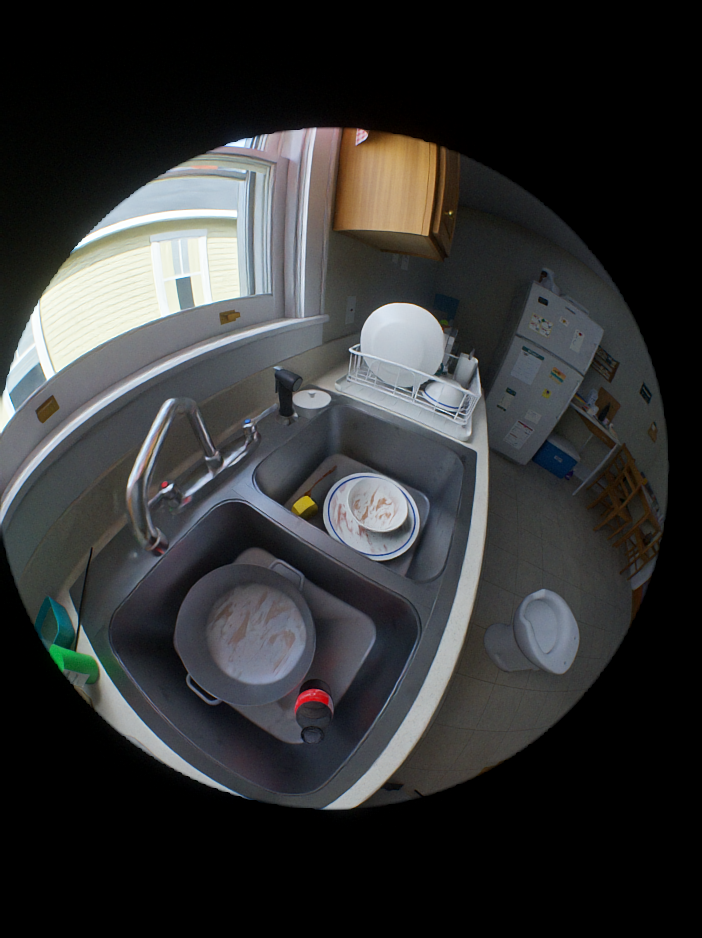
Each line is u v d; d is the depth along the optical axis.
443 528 0.389
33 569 0.104
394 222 0.334
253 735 0.178
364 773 0.091
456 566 0.295
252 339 0.413
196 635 0.288
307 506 0.488
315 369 0.699
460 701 0.610
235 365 0.427
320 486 0.609
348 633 0.361
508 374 1.399
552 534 1.297
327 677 0.298
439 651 0.212
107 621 0.171
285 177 0.223
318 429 0.569
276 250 0.380
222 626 0.337
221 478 0.371
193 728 0.121
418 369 0.549
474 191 0.575
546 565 1.111
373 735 0.135
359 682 0.269
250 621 0.354
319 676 0.299
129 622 0.208
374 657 0.298
